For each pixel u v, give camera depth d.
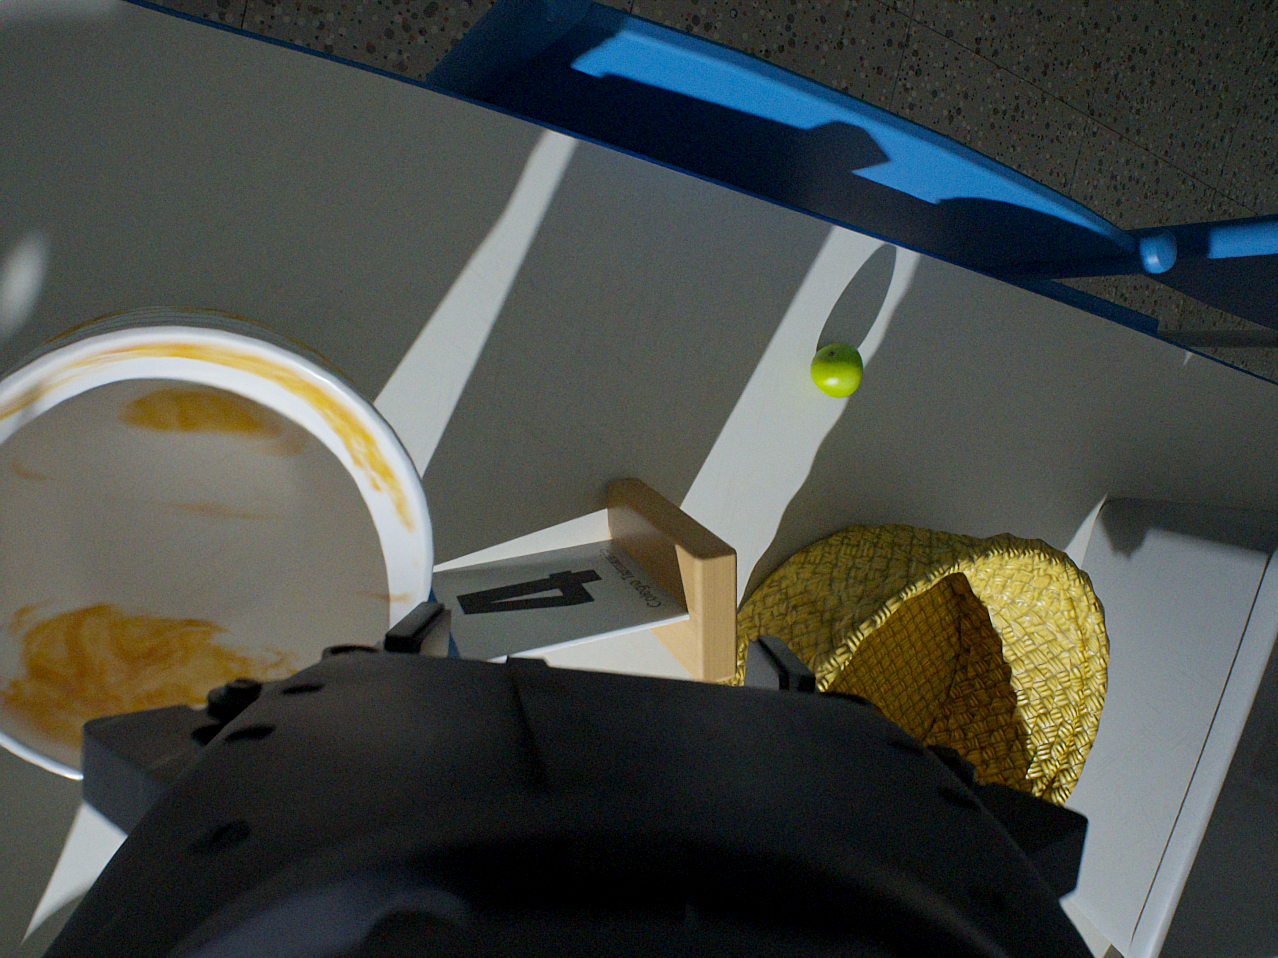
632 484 0.398
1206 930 0.569
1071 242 0.482
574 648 0.423
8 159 0.275
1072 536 0.570
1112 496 0.578
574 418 0.389
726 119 0.389
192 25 0.287
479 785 0.083
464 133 0.337
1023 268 0.550
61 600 0.258
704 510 0.434
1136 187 1.433
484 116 0.338
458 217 0.344
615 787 0.058
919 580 0.379
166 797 0.082
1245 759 0.780
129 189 0.292
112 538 0.266
